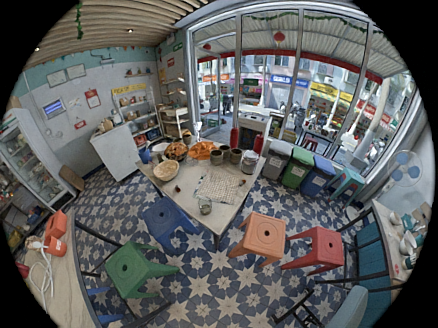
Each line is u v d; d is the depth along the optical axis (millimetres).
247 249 527
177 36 1150
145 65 1650
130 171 1574
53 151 795
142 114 2275
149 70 1726
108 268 348
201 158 695
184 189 501
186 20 770
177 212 709
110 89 1362
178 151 601
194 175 575
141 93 1990
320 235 501
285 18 555
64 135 927
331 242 442
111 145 1156
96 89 1121
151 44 1341
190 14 642
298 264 521
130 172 1580
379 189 609
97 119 1429
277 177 1480
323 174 973
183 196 469
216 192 483
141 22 577
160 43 1380
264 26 884
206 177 558
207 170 606
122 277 337
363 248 441
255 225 630
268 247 514
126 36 735
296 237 735
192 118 2313
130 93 1775
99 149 1020
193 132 2572
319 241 472
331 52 755
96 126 1469
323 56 979
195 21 810
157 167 565
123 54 1119
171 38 1180
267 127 1281
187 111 2200
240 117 1350
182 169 616
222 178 551
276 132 1667
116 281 308
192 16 693
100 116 1459
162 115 2490
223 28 1135
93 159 1643
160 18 608
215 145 840
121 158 1362
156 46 1454
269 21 739
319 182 1060
